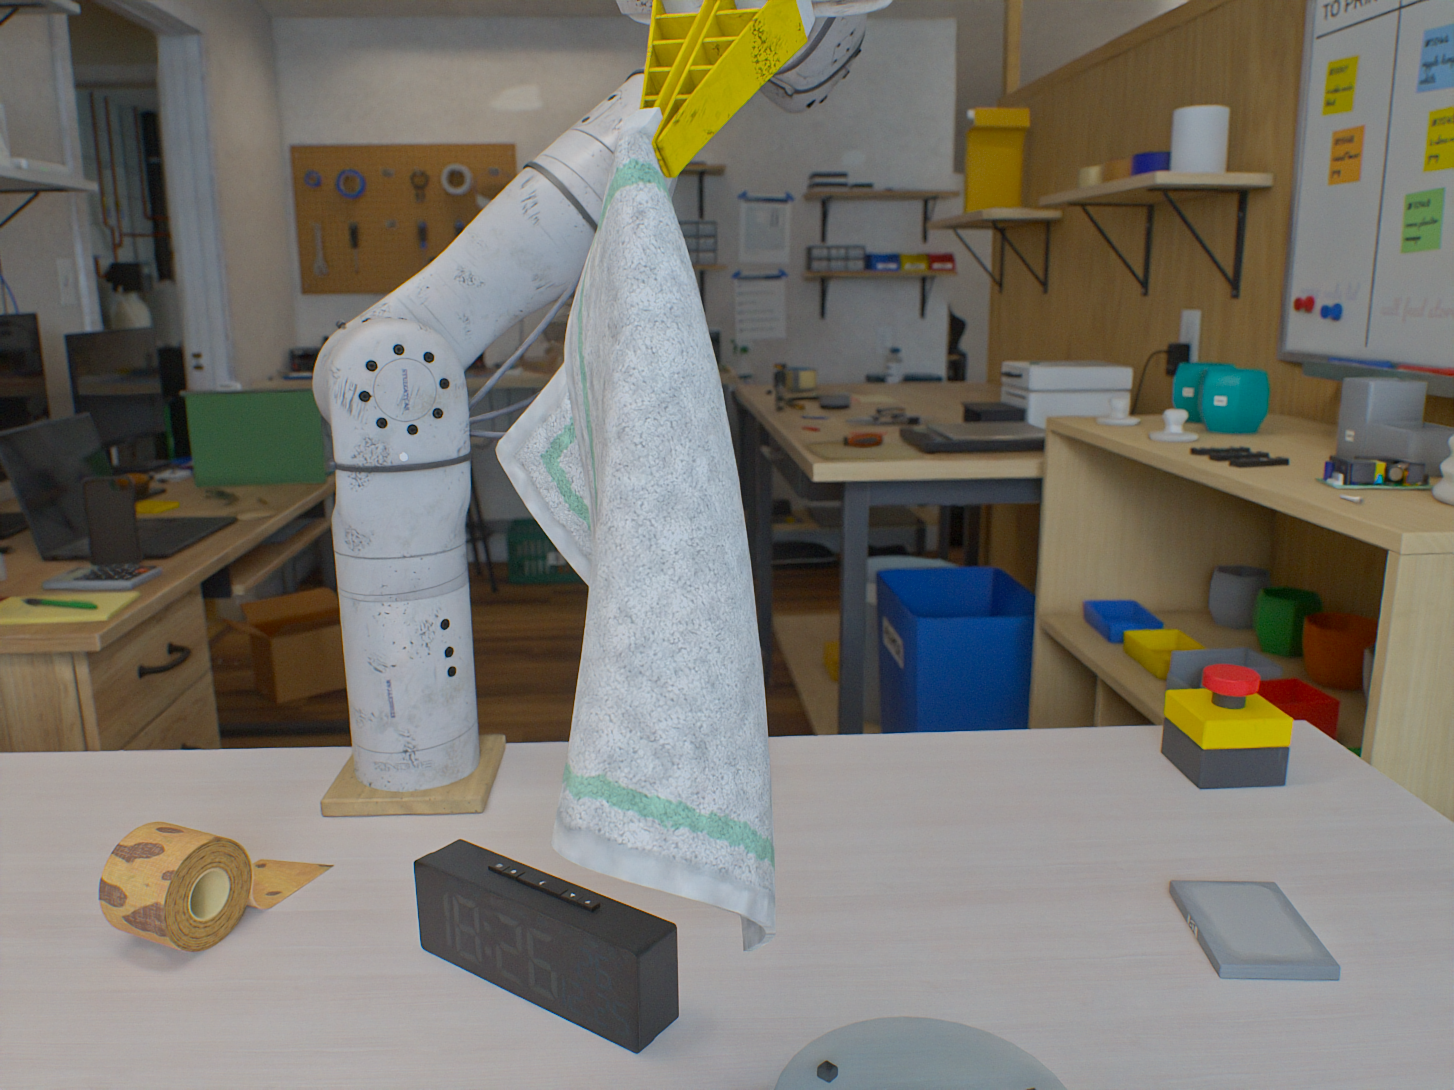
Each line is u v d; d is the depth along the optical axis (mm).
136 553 1852
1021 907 665
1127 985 588
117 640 1601
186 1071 526
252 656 3384
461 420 765
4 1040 547
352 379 722
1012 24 3064
